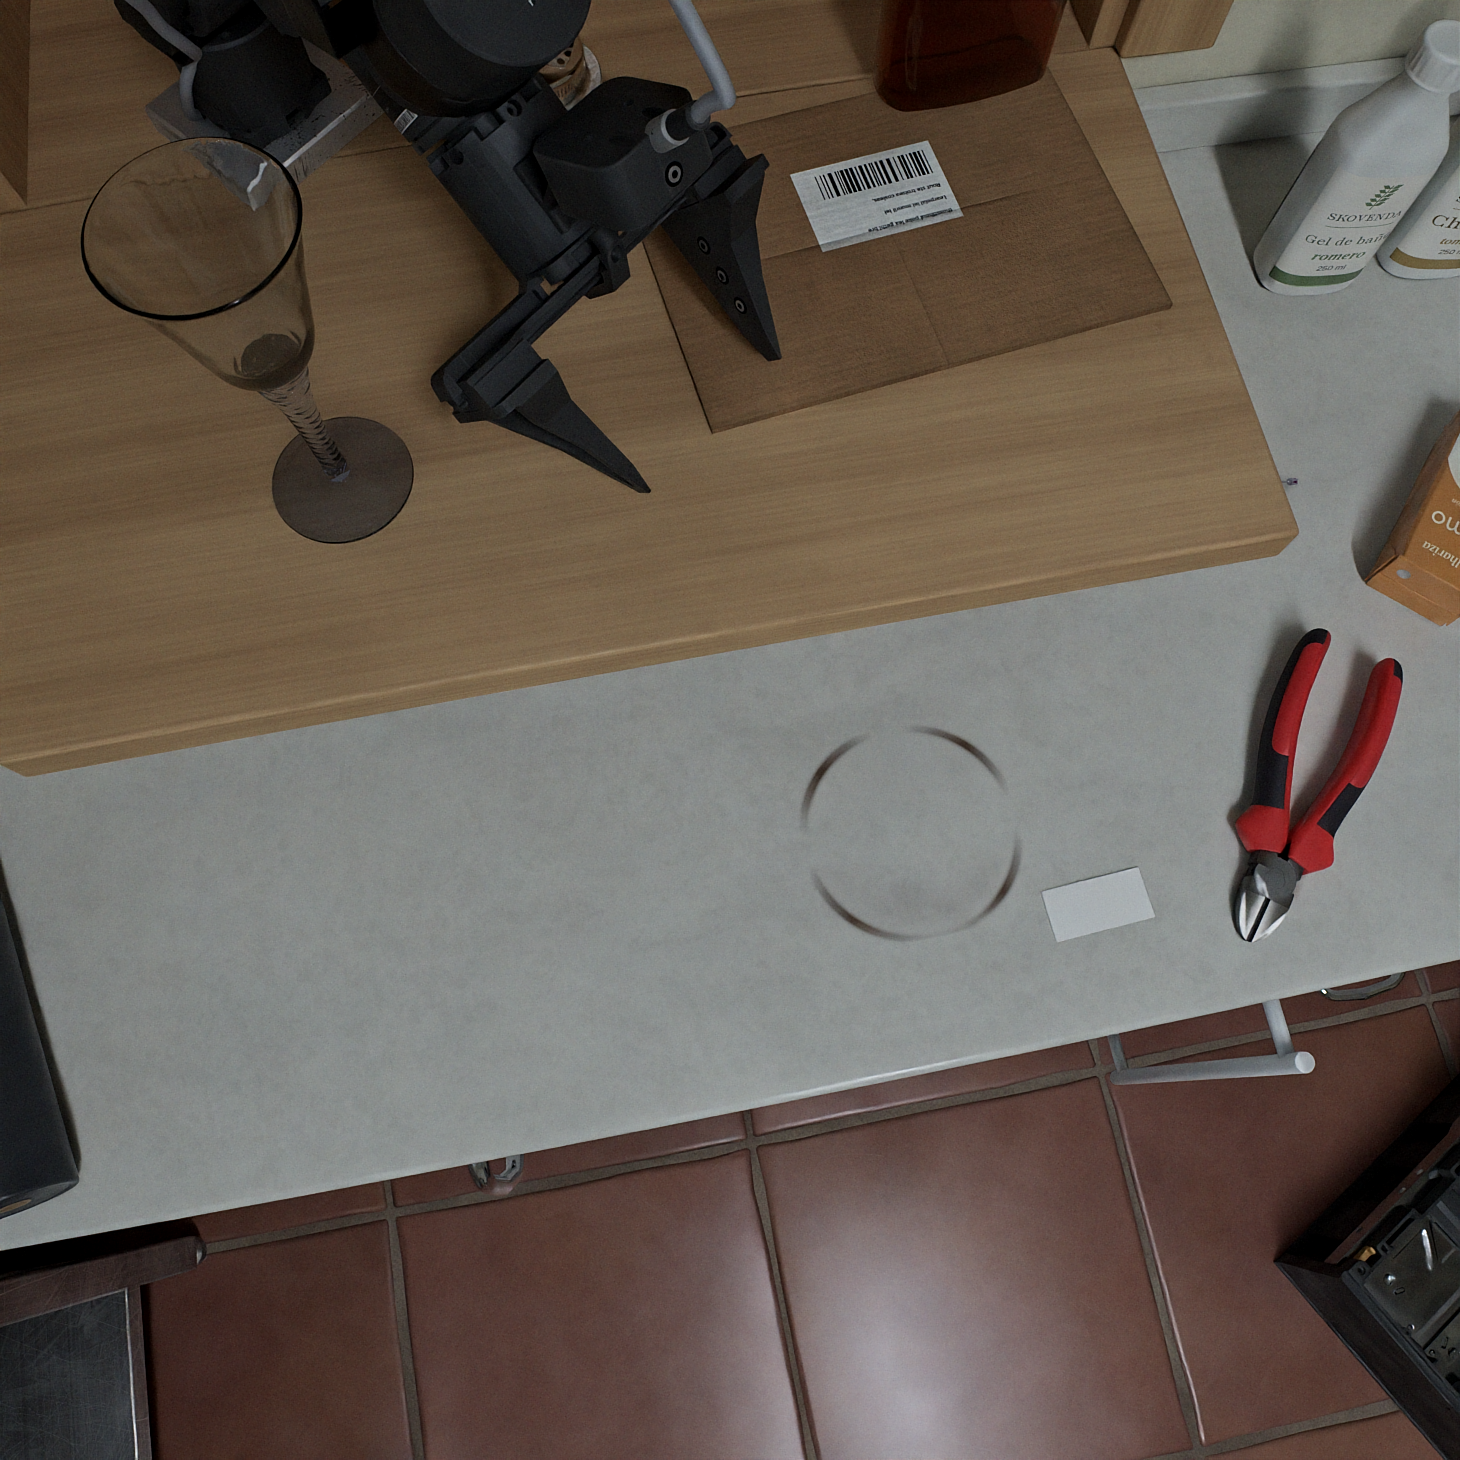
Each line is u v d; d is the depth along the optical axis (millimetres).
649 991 560
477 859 577
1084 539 551
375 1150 538
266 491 555
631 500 555
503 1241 1358
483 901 572
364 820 583
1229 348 583
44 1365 1134
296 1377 1313
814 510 554
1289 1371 1323
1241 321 672
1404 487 642
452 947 565
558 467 560
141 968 560
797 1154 1389
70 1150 518
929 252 593
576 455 522
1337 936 570
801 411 570
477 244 597
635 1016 556
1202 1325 1337
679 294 584
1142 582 624
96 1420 1120
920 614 560
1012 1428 1305
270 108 577
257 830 581
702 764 593
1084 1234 1365
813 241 594
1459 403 658
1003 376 576
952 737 597
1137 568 556
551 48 390
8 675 527
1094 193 605
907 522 553
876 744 596
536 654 532
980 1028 556
